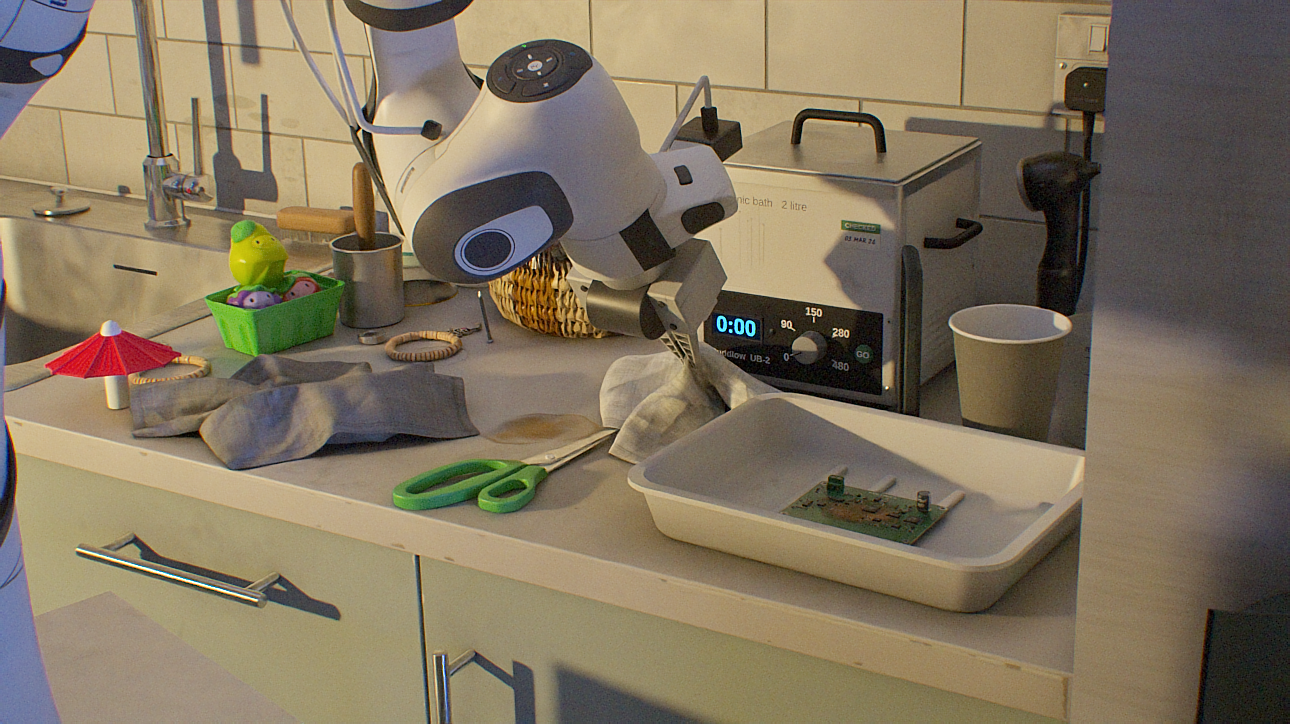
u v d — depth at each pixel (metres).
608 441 1.461
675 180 1.326
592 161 1.244
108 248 2.125
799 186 1.477
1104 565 1.033
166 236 2.090
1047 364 1.348
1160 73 0.937
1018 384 1.348
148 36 2.062
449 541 1.324
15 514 0.972
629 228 1.291
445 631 1.381
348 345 1.708
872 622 1.157
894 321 1.470
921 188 1.467
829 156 1.517
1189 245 0.955
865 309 1.479
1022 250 1.684
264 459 1.436
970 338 1.349
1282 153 0.917
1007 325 1.415
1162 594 1.020
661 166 1.338
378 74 1.293
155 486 1.478
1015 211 1.677
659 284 1.348
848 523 1.276
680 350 1.451
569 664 1.325
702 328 1.567
